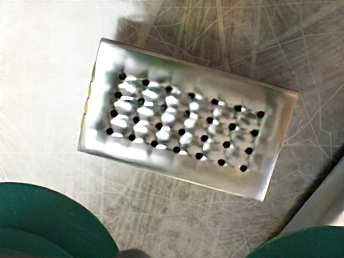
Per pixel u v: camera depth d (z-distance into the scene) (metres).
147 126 0.179
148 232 0.203
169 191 0.198
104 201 0.201
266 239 0.200
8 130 0.196
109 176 0.198
